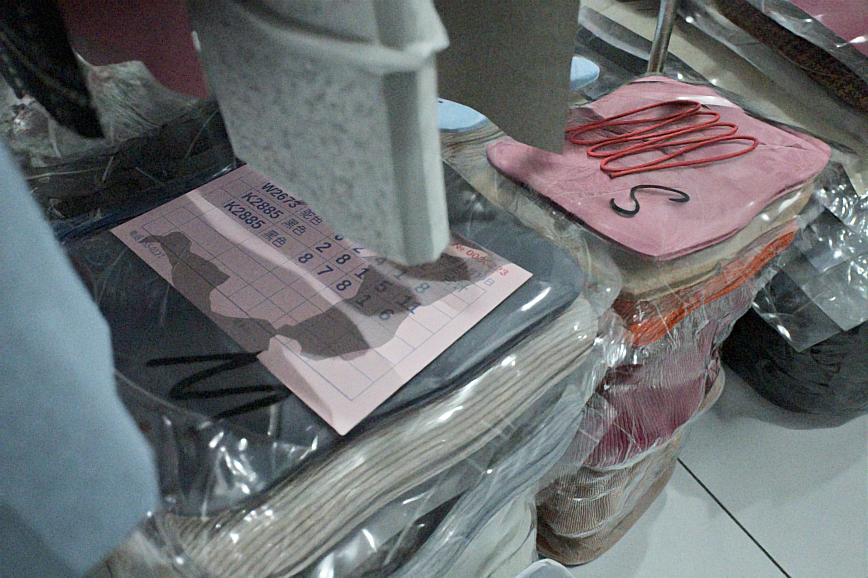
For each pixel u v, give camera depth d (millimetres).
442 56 320
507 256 356
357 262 347
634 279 480
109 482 92
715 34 795
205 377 288
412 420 311
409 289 331
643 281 450
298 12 149
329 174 181
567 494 708
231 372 297
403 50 144
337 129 167
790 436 971
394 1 136
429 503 338
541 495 746
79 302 111
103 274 351
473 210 400
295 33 150
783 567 822
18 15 155
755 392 1036
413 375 289
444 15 305
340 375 289
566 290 338
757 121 576
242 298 326
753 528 863
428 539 365
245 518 278
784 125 571
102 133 156
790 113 711
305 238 362
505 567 541
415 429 289
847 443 958
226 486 261
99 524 93
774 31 714
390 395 290
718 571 821
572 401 442
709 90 622
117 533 96
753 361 973
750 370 996
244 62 190
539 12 260
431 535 366
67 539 89
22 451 79
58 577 91
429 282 335
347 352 299
